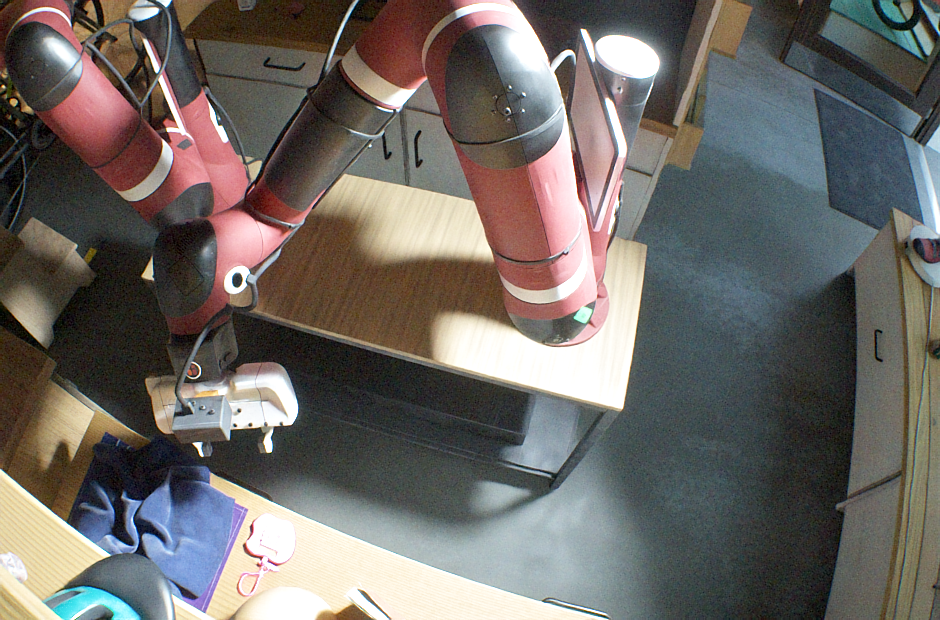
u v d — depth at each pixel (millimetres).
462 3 450
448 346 1131
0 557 391
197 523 841
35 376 915
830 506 1673
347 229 1257
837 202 2317
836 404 1854
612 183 678
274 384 701
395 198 1298
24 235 1904
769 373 1916
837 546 1602
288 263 1215
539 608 803
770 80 2736
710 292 2070
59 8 536
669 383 1900
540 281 647
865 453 1571
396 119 1575
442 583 821
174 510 852
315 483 1733
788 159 2435
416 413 1652
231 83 1638
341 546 845
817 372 1916
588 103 748
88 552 443
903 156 2538
